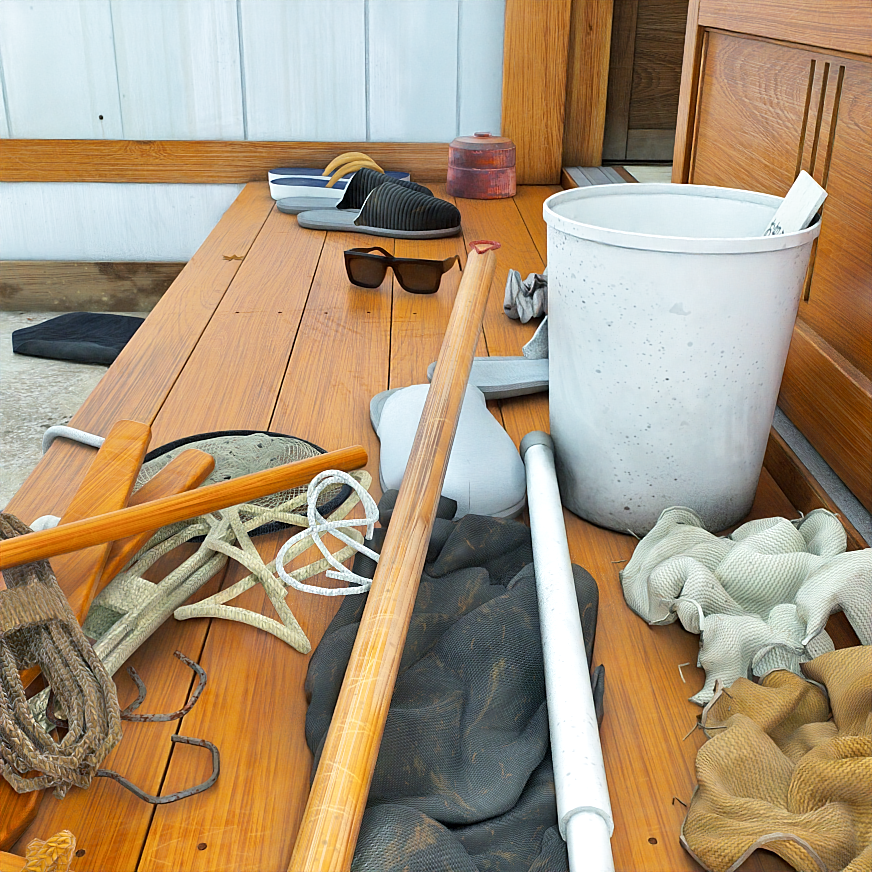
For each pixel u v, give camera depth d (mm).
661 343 694
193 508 613
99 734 470
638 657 631
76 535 565
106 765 540
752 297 683
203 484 779
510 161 1897
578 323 725
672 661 628
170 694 594
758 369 715
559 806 432
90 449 892
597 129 2023
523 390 996
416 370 1080
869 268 761
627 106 2063
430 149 2019
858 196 780
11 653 511
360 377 1060
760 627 590
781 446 846
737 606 637
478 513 757
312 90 1979
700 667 595
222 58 1952
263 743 557
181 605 677
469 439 789
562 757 454
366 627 480
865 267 768
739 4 1018
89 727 470
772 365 725
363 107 1993
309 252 1527
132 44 1939
